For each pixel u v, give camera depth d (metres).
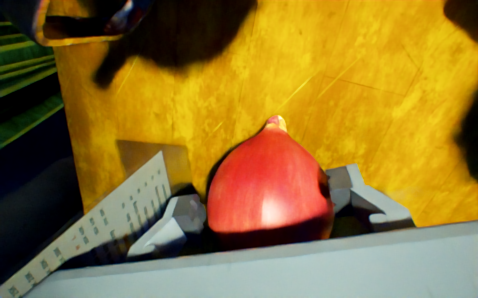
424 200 0.181
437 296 0.074
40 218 0.854
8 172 0.717
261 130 0.186
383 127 0.164
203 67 0.175
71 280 0.123
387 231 0.095
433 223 0.187
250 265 0.100
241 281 0.096
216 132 0.196
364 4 0.137
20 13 0.091
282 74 0.164
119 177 0.246
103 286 0.114
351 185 0.125
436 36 0.135
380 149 0.171
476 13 0.127
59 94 0.565
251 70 0.168
